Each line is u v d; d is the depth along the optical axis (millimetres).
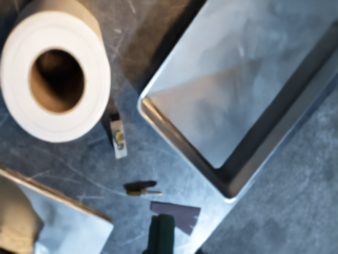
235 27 642
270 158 785
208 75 663
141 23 592
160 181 722
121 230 740
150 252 127
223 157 744
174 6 597
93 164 664
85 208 695
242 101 706
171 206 753
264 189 2018
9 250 617
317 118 1934
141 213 739
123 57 604
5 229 643
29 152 619
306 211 2190
